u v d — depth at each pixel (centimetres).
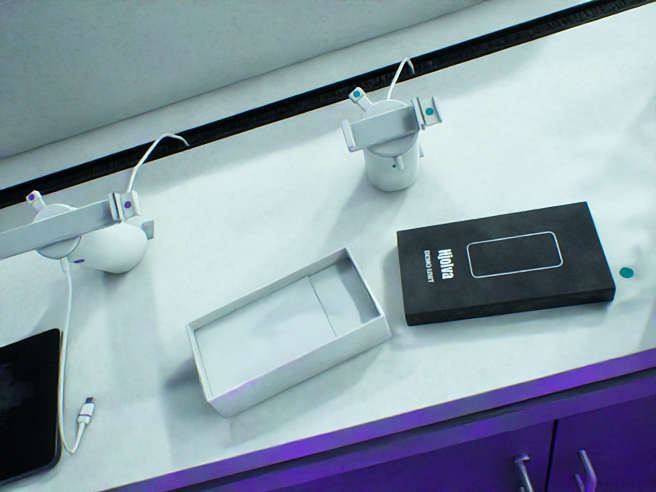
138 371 63.3
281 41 83.0
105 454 58.8
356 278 59.7
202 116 84.6
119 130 87.7
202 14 78.2
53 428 60.8
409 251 60.5
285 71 85.7
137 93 85.8
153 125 86.3
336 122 77.1
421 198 66.8
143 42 79.9
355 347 56.8
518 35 78.8
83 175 85.1
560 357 53.0
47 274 74.7
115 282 71.1
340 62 83.7
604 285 53.3
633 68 69.7
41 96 83.7
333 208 69.1
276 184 73.6
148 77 84.1
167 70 83.7
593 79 70.3
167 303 67.4
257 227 70.4
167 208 76.0
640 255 56.5
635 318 53.3
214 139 81.0
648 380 56.8
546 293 54.2
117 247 66.2
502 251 57.8
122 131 87.3
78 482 57.8
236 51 83.1
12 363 66.9
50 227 58.7
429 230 61.3
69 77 82.2
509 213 60.0
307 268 60.3
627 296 54.6
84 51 79.6
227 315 60.7
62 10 74.9
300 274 60.6
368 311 57.3
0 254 59.1
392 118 55.1
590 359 52.2
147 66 82.7
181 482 58.2
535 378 52.5
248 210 72.3
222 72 85.3
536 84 72.1
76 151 87.4
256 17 79.7
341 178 71.4
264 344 57.7
